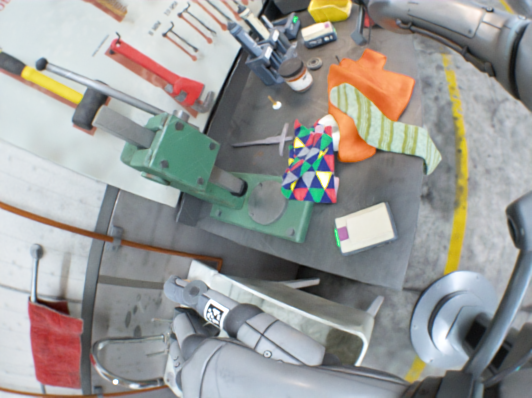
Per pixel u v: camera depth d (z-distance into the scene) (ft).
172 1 1.618
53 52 0.975
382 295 3.485
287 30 2.293
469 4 0.251
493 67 0.263
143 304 2.023
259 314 0.328
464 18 0.286
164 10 1.593
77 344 1.187
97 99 1.184
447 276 2.758
